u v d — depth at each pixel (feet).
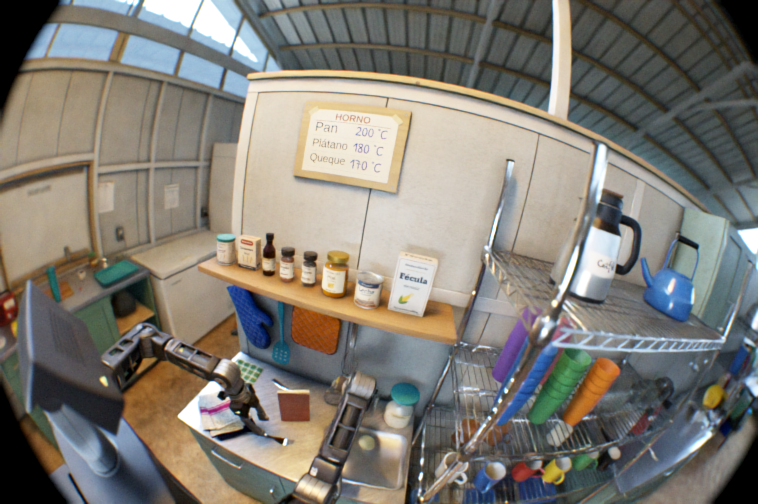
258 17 6.723
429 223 2.501
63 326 0.347
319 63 10.468
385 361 3.016
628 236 2.172
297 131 2.425
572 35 5.147
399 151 2.326
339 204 2.574
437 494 2.385
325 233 2.677
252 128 2.472
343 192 2.535
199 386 4.853
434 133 2.266
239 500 2.560
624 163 1.977
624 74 5.380
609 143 1.930
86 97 2.096
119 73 2.791
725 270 1.153
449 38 7.656
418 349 2.903
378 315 2.209
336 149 2.393
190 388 4.655
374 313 2.229
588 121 9.283
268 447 2.031
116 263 3.912
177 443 3.072
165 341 1.660
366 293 2.239
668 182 1.847
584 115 9.130
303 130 2.383
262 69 8.919
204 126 6.880
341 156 2.406
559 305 0.997
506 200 2.334
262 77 2.248
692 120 4.534
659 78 4.271
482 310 2.653
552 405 1.478
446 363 2.753
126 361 1.195
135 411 3.089
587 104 7.981
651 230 2.096
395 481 1.960
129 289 4.756
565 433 2.200
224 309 7.590
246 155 2.553
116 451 0.393
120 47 2.308
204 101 6.534
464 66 9.079
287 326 3.091
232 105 8.028
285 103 2.355
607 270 1.252
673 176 8.900
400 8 6.302
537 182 2.238
